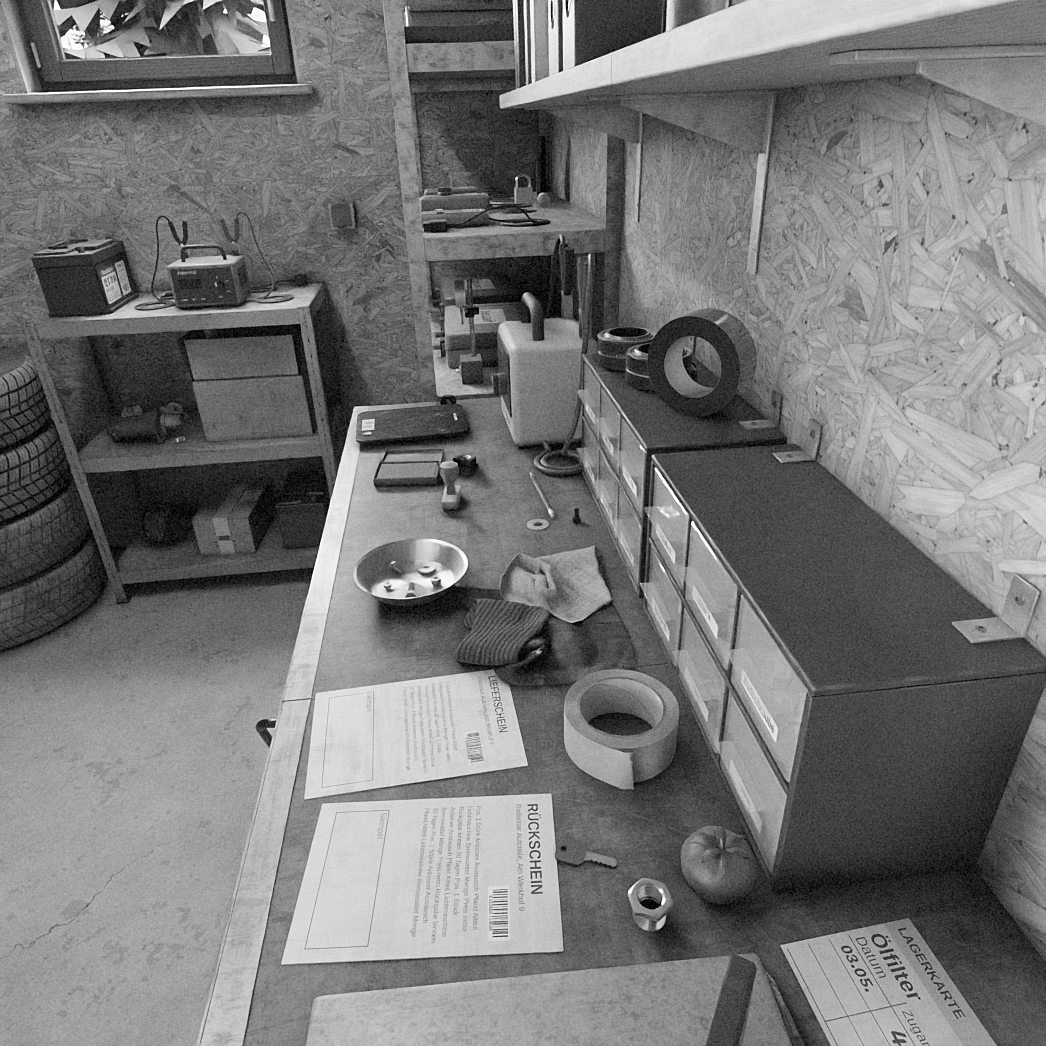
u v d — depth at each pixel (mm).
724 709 674
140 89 2299
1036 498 510
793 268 830
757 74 489
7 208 2318
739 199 960
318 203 2409
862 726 513
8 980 1420
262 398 2350
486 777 707
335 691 821
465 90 2286
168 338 2551
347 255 2492
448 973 545
